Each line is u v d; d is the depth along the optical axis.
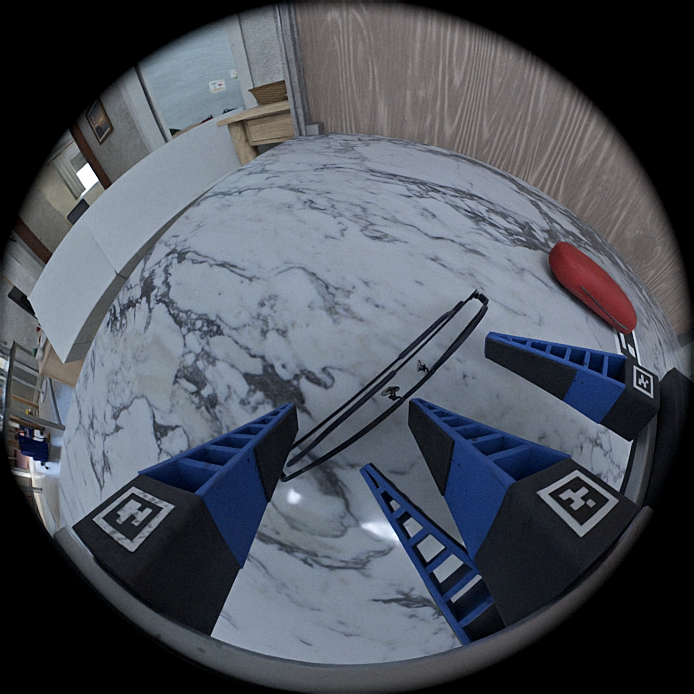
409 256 0.156
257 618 0.060
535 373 0.072
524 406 0.108
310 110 0.276
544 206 0.209
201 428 0.115
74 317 0.333
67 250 0.271
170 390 0.125
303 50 0.130
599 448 0.083
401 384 0.120
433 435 0.064
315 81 0.205
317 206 0.189
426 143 0.283
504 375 0.117
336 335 0.134
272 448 0.063
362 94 0.221
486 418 0.109
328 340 0.133
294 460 0.096
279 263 0.160
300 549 0.087
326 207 0.187
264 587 0.074
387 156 0.245
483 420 0.109
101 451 0.104
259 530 0.091
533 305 0.136
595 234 0.198
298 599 0.071
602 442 0.084
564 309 0.134
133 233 0.416
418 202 0.187
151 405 0.121
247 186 0.227
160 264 0.181
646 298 0.138
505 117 0.153
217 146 0.486
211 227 0.194
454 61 0.096
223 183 0.246
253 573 0.078
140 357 0.137
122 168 0.760
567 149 0.124
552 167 0.178
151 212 0.434
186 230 0.200
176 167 0.436
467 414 0.111
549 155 0.162
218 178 0.522
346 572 0.080
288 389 0.123
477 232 0.169
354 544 0.087
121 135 0.448
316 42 0.111
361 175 0.215
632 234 0.123
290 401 0.120
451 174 0.222
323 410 0.117
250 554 0.084
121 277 0.443
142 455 0.106
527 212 0.193
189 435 0.113
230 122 0.348
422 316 0.136
